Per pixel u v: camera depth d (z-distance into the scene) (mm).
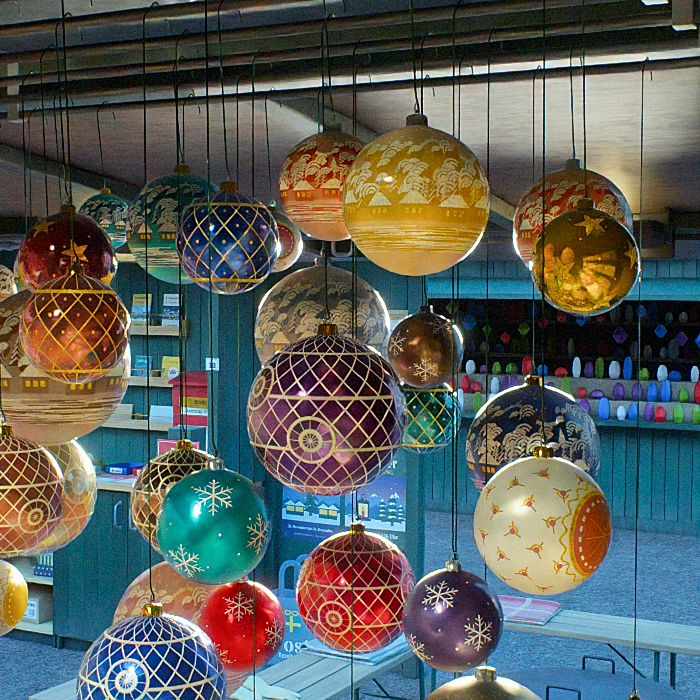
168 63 904
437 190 556
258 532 631
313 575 901
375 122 1423
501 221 1882
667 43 807
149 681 715
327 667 4755
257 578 6520
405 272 583
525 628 5410
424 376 802
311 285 975
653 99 1256
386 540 923
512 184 1725
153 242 872
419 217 557
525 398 908
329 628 893
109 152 1680
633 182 1662
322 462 732
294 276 993
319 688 4495
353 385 732
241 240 694
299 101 1306
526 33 778
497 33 786
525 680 4384
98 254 759
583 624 5441
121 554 6419
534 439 887
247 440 6397
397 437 753
